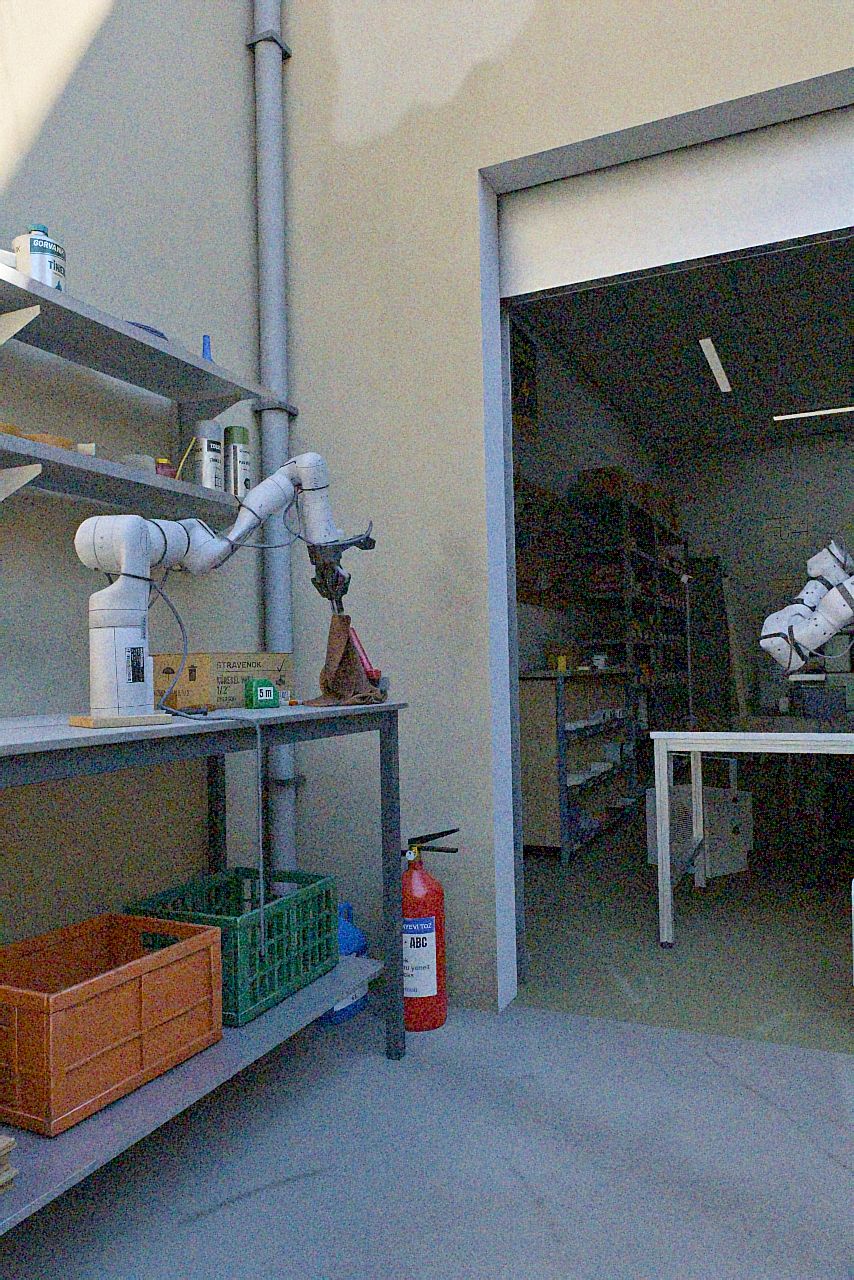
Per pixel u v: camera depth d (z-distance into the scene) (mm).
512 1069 2069
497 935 2409
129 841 2146
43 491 1948
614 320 5315
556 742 4175
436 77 2520
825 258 4553
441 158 2509
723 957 2813
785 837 4674
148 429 2252
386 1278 1371
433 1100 1930
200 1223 1518
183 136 2413
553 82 2375
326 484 2024
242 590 2585
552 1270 1380
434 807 2486
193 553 1862
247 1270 1397
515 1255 1417
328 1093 1972
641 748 6870
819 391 6827
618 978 2648
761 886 3679
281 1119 1863
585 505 5720
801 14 2120
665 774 2922
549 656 5007
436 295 2509
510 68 2427
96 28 2135
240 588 2577
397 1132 1800
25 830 1876
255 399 2674
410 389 2538
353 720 1989
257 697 1981
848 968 2688
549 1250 1428
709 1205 1536
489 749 2420
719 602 8020
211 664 1987
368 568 2585
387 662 2555
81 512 2044
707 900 3484
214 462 2237
